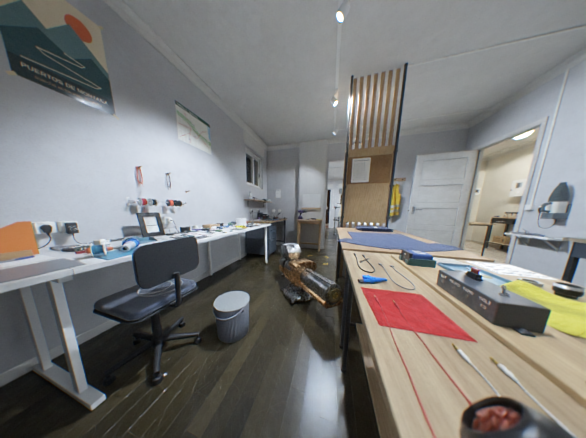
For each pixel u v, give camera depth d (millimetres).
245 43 1460
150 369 930
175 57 1581
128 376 890
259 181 3835
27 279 529
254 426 690
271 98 2179
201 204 2061
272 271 2420
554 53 1525
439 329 295
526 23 1285
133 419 709
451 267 617
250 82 1908
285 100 2216
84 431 669
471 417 147
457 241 2845
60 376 853
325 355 1030
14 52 820
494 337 279
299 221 3657
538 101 1843
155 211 1525
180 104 1706
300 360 994
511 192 3765
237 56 1585
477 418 140
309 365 962
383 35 1382
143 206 1425
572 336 283
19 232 741
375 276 533
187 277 1918
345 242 1084
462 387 199
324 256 3228
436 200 2867
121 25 1214
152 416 720
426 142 2975
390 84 1727
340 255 2159
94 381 863
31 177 887
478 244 4545
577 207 1505
